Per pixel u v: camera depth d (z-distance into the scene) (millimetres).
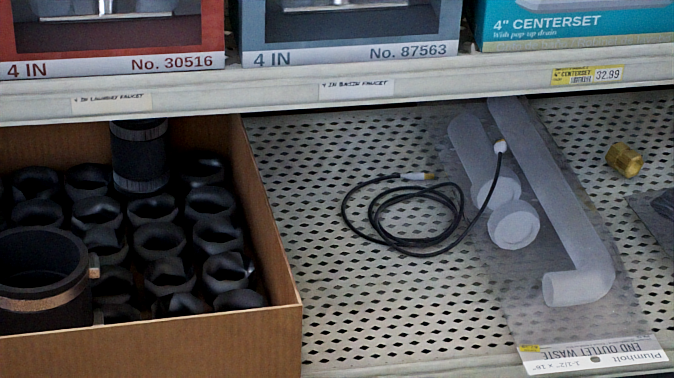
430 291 1660
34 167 1724
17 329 1418
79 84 1355
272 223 1531
